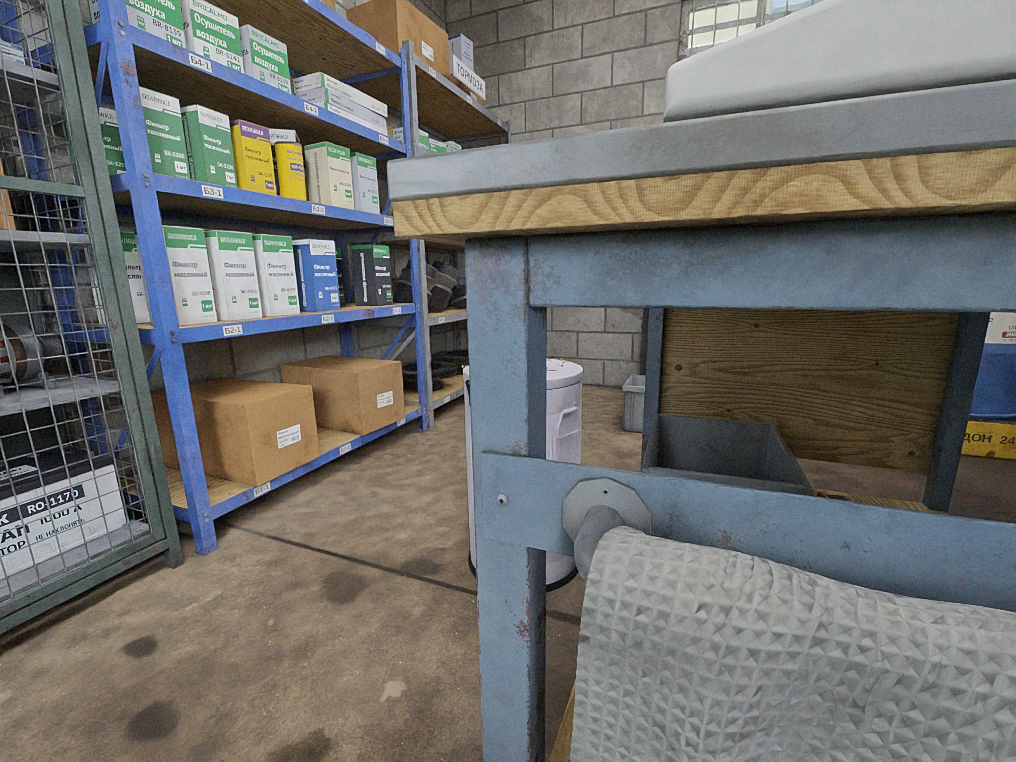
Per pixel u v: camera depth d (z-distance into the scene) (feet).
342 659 3.226
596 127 9.971
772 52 0.615
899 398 3.725
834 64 0.592
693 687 0.609
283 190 5.432
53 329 4.323
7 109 4.119
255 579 4.113
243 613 3.688
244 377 6.577
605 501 0.845
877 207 0.562
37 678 3.076
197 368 5.934
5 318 4.192
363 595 3.886
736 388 4.186
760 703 0.582
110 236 3.622
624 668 0.671
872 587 0.718
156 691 2.978
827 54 0.593
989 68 0.541
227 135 4.615
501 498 0.943
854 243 0.651
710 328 4.164
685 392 4.366
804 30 0.597
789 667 0.560
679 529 0.819
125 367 3.793
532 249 0.834
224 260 4.687
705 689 0.599
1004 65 0.535
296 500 5.599
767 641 0.560
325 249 5.933
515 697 1.077
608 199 0.680
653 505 0.828
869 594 0.564
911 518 0.678
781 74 0.616
